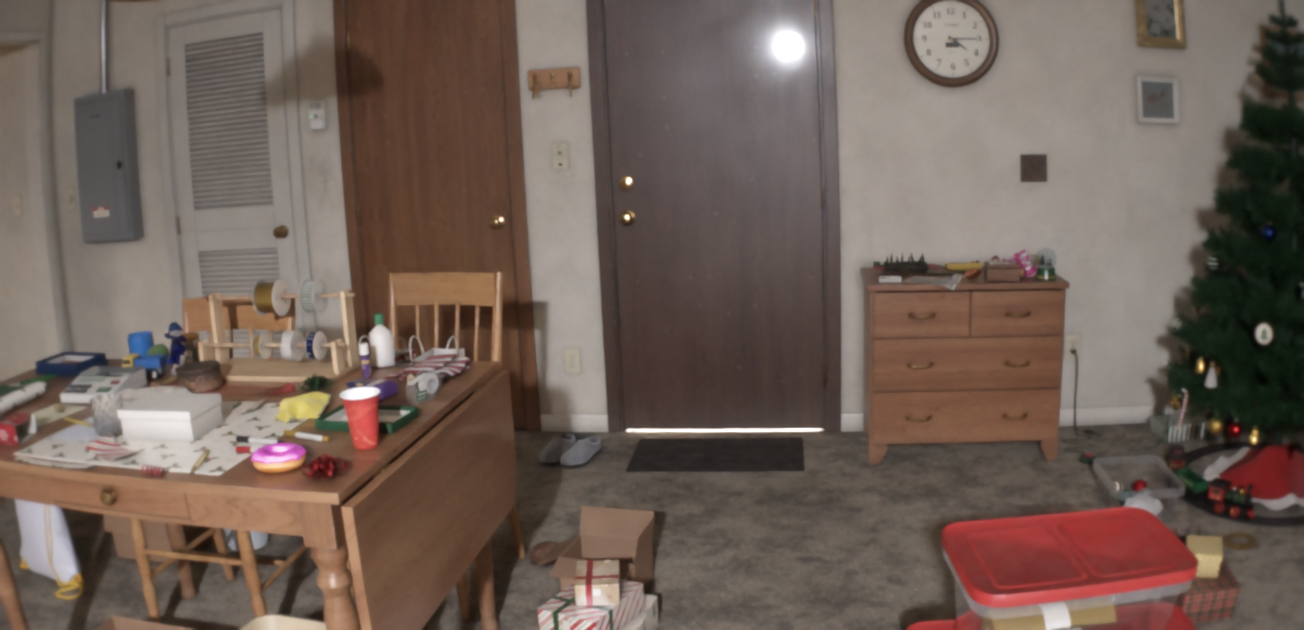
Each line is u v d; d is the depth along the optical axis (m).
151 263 4.697
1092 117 3.867
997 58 3.891
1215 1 3.658
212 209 4.584
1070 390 4.097
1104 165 3.896
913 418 3.776
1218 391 3.009
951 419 3.752
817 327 4.227
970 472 3.681
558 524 3.427
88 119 4.503
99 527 3.374
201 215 4.598
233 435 2.011
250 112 4.466
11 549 3.082
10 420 1.950
